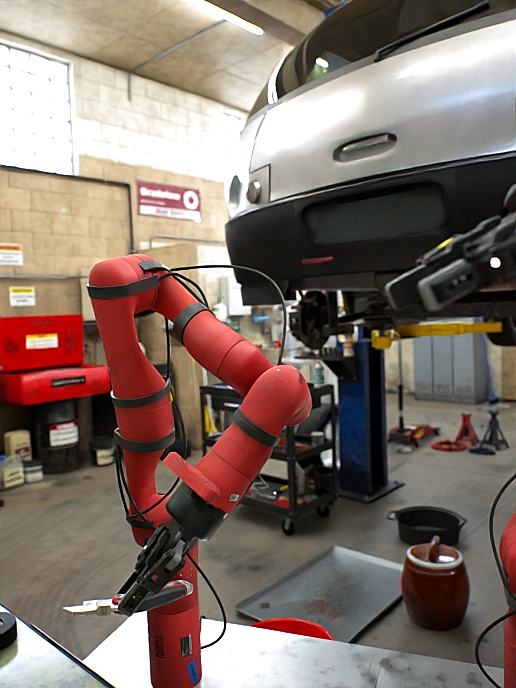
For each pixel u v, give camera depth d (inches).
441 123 56.78
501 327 172.23
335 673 39.33
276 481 161.59
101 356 234.44
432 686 37.54
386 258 67.33
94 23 200.51
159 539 28.06
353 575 116.19
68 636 98.04
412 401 321.41
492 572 115.14
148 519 37.52
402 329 163.42
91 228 230.31
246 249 81.88
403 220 61.65
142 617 47.65
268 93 92.11
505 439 212.46
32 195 211.84
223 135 284.40
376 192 62.24
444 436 234.29
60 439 200.31
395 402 320.39
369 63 65.32
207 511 27.92
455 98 56.13
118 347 34.09
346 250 69.24
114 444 221.64
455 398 309.13
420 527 139.63
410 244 63.58
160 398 35.49
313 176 67.48
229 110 287.29
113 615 104.45
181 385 230.70
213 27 205.43
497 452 206.20
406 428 229.26
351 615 101.11
